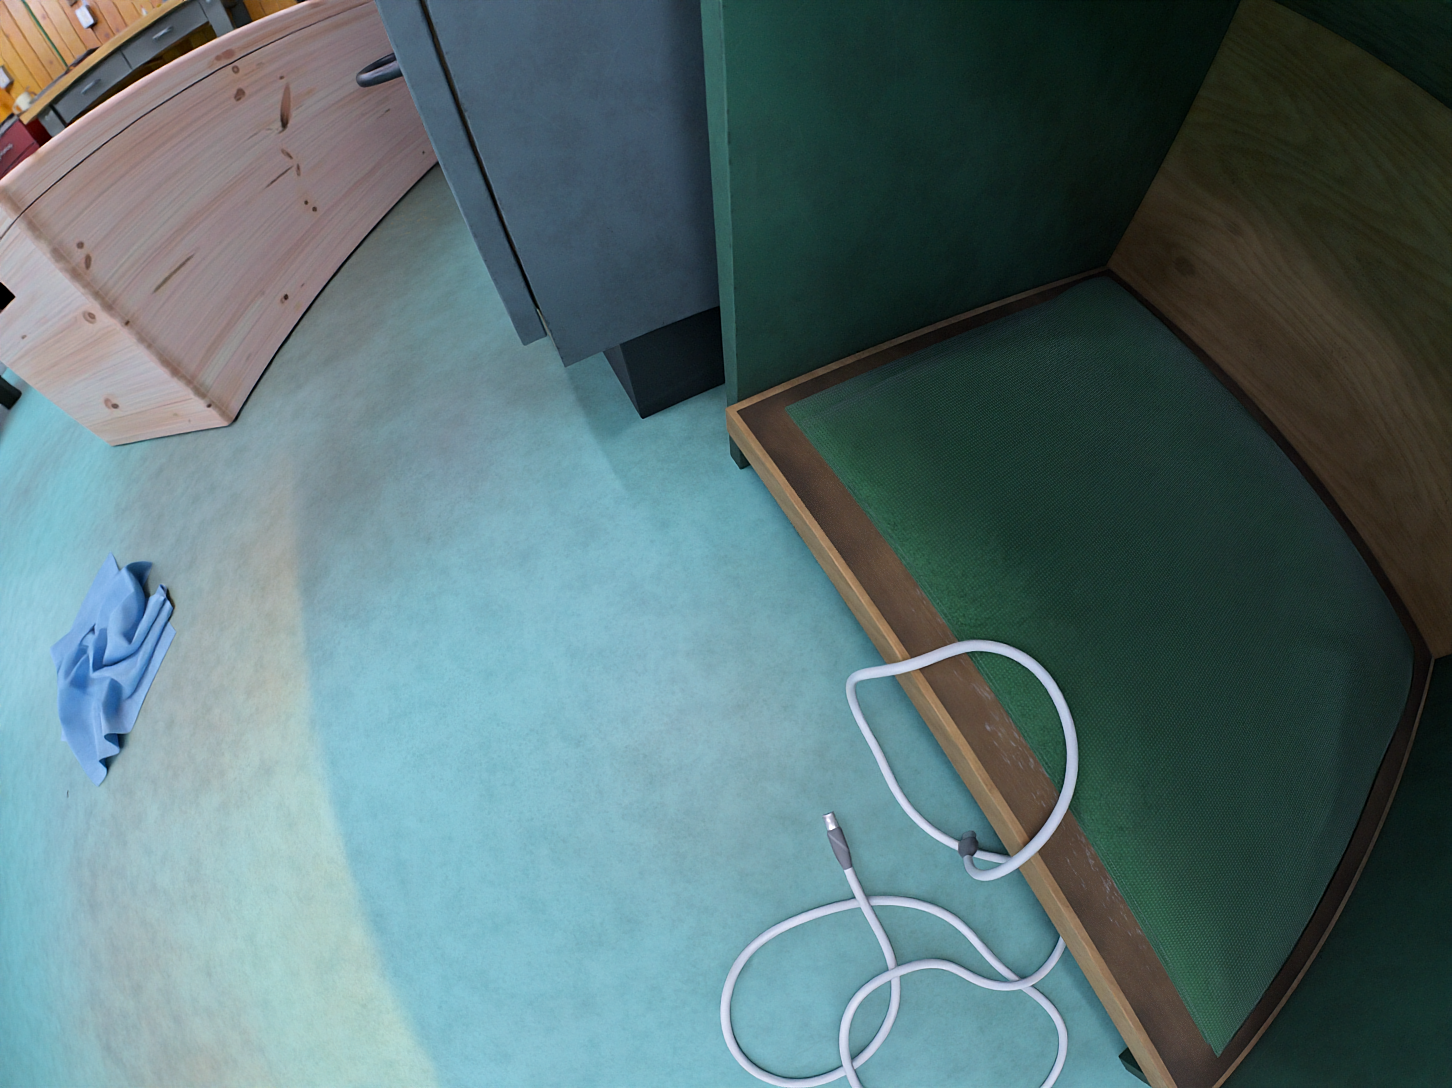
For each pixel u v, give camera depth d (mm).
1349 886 145
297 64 387
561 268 257
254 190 405
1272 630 230
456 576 358
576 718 310
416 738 300
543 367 460
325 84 451
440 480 401
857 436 299
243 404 475
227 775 272
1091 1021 197
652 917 252
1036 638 237
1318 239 212
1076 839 194
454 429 428
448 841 268
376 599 349
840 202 220
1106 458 294
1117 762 204
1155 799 192
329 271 584
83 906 178
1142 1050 136
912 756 295
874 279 283
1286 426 310
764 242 222
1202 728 207
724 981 232
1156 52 188
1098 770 203
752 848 272
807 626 338
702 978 233
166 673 308
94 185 194
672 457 404
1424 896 92
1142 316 350
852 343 330
